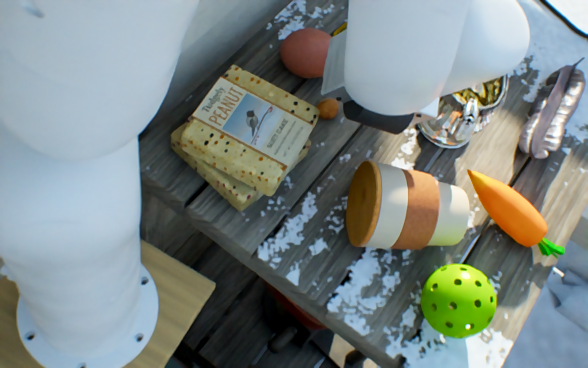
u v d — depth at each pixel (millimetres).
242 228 727
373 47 448
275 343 1099
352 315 702
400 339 699
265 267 718
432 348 701
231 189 713
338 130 813
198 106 793
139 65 275
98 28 248
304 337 1181
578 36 970
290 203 753
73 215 365
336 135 809
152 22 254
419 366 689
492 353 710
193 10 277
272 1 896
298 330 1182
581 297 1607
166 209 1066
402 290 727
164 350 635
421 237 696
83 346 576
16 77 281
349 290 715
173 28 268
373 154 806
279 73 839
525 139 837
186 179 744
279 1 915
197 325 1235
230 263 1305
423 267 745
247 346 1233
